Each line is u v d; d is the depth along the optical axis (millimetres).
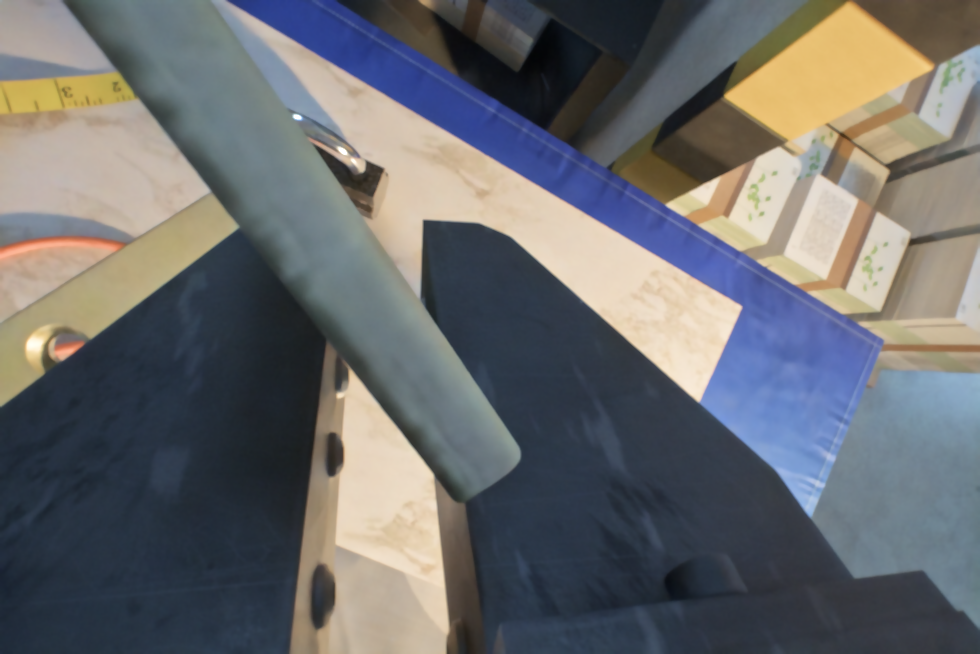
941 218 917
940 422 1354
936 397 1352
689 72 505
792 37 319
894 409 1323
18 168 305
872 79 315
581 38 997
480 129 364
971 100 979
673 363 395
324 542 57
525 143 371
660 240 394
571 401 60
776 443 415
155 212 321
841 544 1289
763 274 413
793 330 418
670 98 525
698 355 400
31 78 307
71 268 311
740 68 374
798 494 419
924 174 997
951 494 1362
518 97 971
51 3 309
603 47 623
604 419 58
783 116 376
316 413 53
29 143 307
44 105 304
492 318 70
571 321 72
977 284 823
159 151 321
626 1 629
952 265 855
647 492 51
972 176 899
